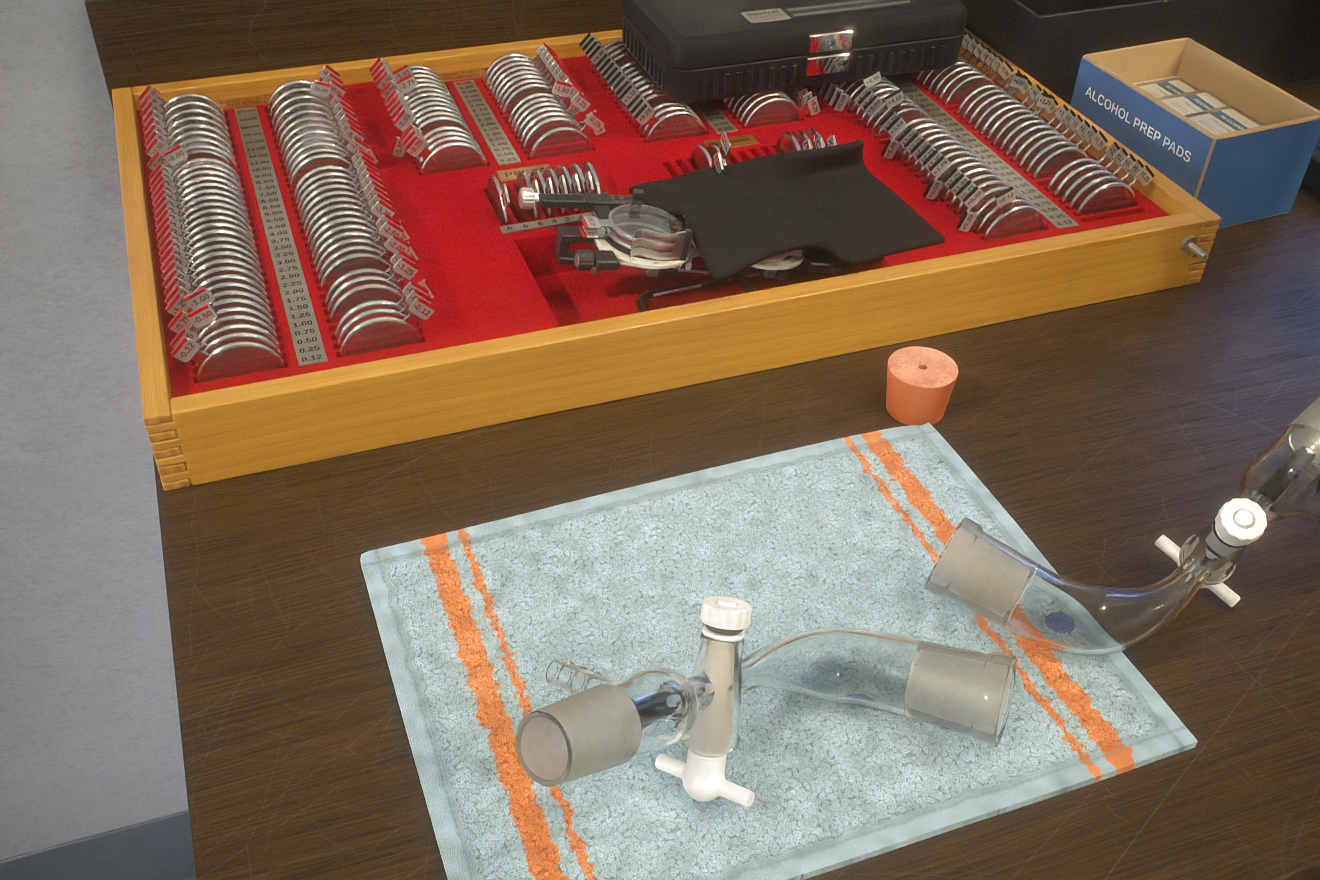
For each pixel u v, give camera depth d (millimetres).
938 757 446
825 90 774
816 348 624
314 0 760
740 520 535
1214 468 575
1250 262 710
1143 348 644
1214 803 439
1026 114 766
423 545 519
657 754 444
